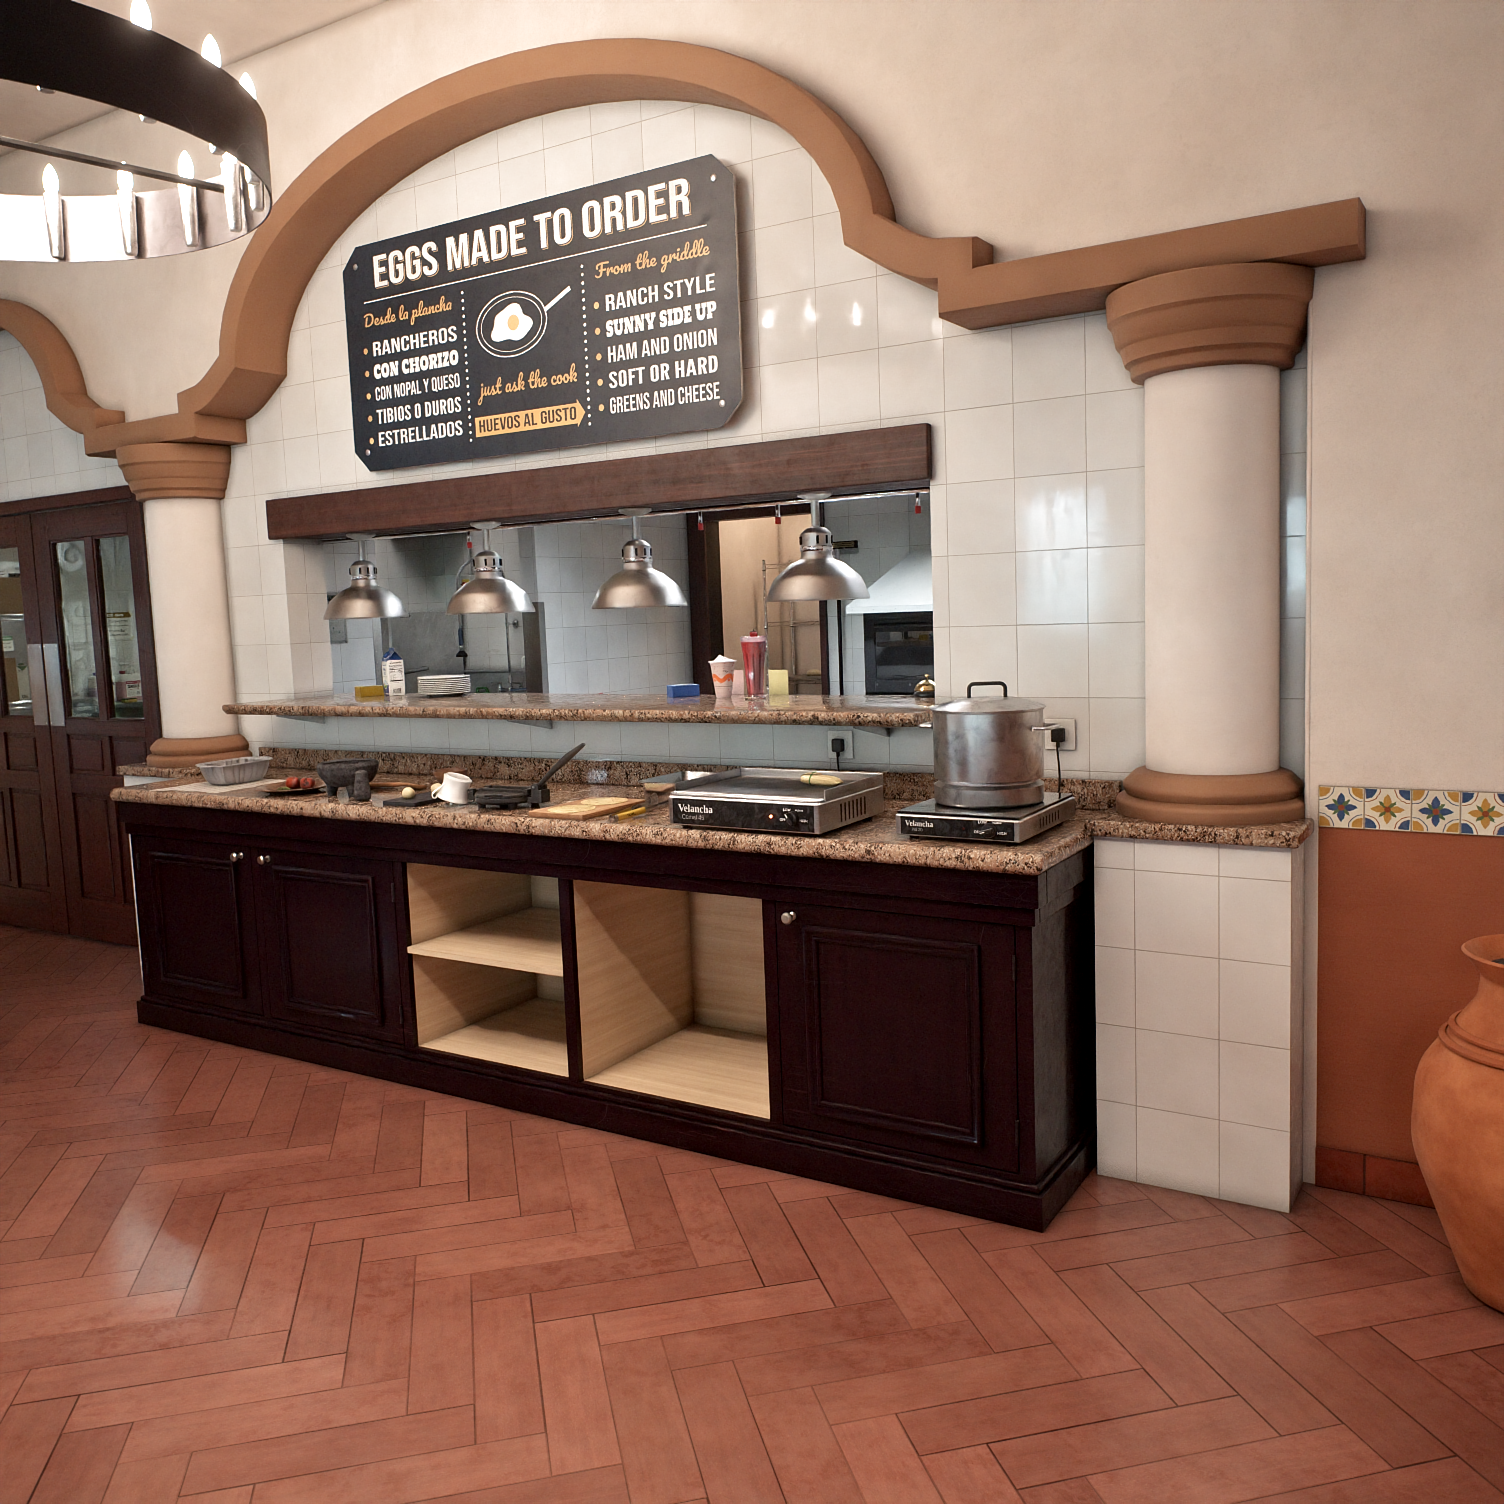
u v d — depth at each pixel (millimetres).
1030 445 3494
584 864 3632
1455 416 2874
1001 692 3614
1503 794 2900
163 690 5325
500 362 4371
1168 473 3125
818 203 3750
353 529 4876
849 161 3432
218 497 5276
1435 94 2829
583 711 4033
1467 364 2852
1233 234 2951
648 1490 2185
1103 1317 2655
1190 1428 2293
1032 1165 3034
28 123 5350
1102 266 3114
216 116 2626
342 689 6077
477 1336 2673
